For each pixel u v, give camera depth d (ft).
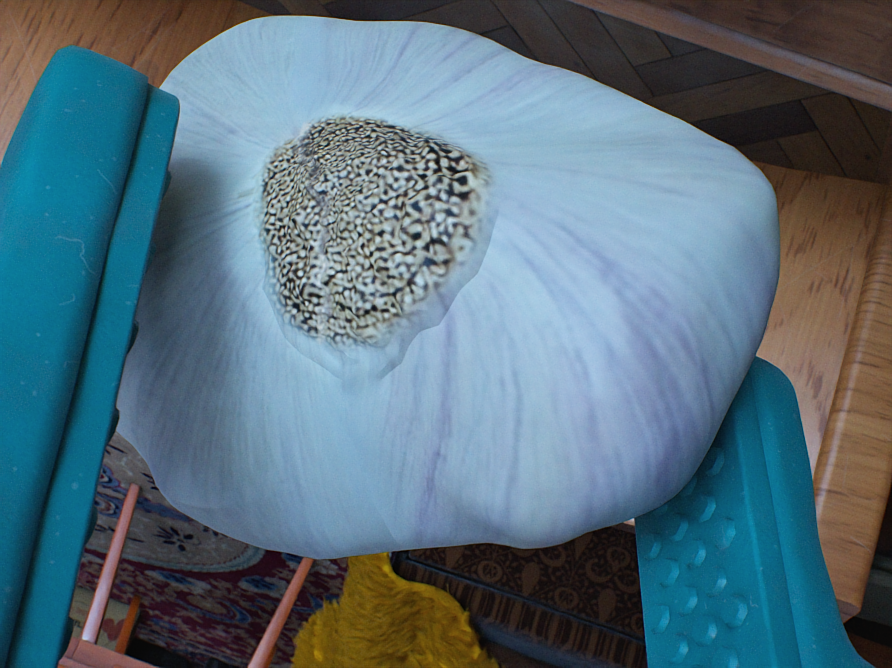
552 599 7.003
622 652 6.927
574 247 0.370
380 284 0.377
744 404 0.442
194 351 0.405
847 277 1.539
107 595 10.637
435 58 0.419
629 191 0.378
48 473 0.284
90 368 0.308
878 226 1.547
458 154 0.385
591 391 0.364
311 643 9.207
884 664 4.908
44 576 0.273
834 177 1.580
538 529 0.381
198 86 0.432
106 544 12.827
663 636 0.427
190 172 0.423
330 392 0.398
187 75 0.439
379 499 0.417
